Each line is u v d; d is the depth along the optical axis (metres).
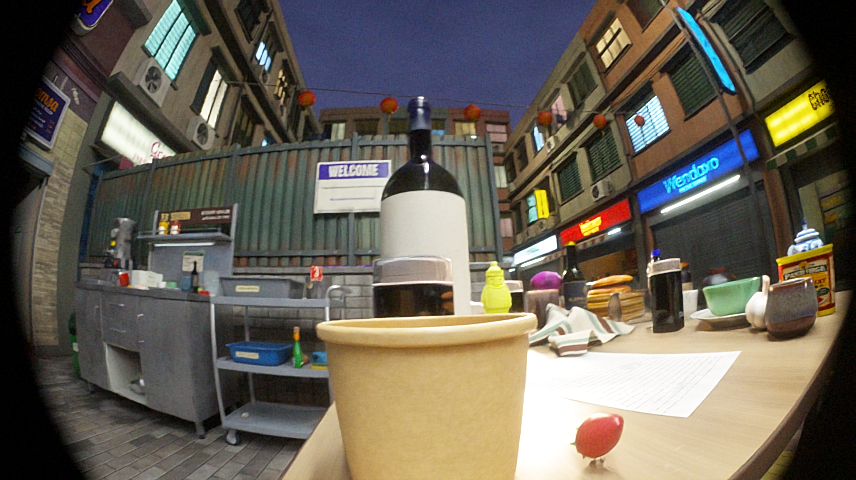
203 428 1.246
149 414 1.246
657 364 0.243
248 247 2.163
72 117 1.596
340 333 0.103
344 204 2.237
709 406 0.116
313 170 2.327
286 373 1.363
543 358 0.392
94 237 1.918
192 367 1.278
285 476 0.106
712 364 0.184
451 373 0.097
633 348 0.347
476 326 0.098
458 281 0.330
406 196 0.337
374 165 2.322
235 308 1.943
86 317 1.150
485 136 2.489
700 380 0.161
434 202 0.335
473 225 2.370
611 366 0.282
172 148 4.090
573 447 0.129
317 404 1.880
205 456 1.024
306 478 0.108
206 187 2.218
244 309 1.952
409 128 0.396
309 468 0.119
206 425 1.415
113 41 1.898
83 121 1.827
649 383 0.197
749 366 0.141
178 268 1.874
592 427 0.110
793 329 0.136
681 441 0.095
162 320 1.277
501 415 0.102
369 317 2.048
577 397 0.209
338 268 2.072
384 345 0.096
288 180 2.290
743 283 0.285
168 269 1.859
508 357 0.107
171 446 0.982
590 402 0.191
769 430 0.058
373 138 2.456
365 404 0.100
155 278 1.515
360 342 0.098
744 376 0.129
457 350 0.098
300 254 2.172
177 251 1.898
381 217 0.361
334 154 2.372
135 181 2.115
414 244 0.324
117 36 1.936
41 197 1.294
